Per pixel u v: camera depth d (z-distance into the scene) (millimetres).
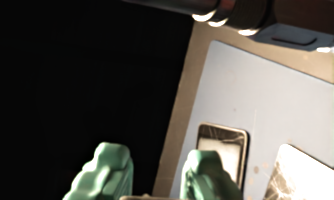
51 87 2602
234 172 527
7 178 1702
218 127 550
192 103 596
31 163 1586
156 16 1970
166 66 1649
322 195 445
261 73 515
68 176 2404
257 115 515
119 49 2150
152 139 1934
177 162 609
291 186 471
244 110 529
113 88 2164
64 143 2456
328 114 453
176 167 610
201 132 570
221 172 272
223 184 265
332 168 445
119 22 2165
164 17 1931
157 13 1966
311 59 474
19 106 1683
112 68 2181
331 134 449
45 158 1614
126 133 2067
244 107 529
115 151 270
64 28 2540
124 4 2145
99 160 268
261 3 268
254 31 277
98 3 2307
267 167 501
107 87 2200
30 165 1589
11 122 1711
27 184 1593
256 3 266
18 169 1642
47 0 2709
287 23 276
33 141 1603
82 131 2335
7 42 1367
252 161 516
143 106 1992
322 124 457
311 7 286
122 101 1905
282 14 273
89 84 2317
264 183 502
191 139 588
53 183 2513
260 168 507
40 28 2750
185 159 593
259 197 506
